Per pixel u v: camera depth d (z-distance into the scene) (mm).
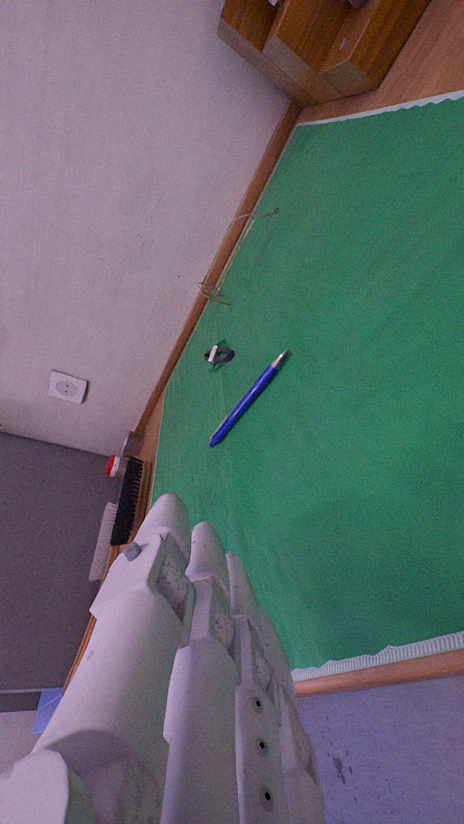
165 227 522
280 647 95
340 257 215
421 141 177
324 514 156
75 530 753
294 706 82
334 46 268
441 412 118
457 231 136
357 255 198
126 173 467
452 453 111
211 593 66
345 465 154
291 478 189
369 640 117
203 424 378
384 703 861
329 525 151
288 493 187
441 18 197
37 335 647
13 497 737
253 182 468
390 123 211
